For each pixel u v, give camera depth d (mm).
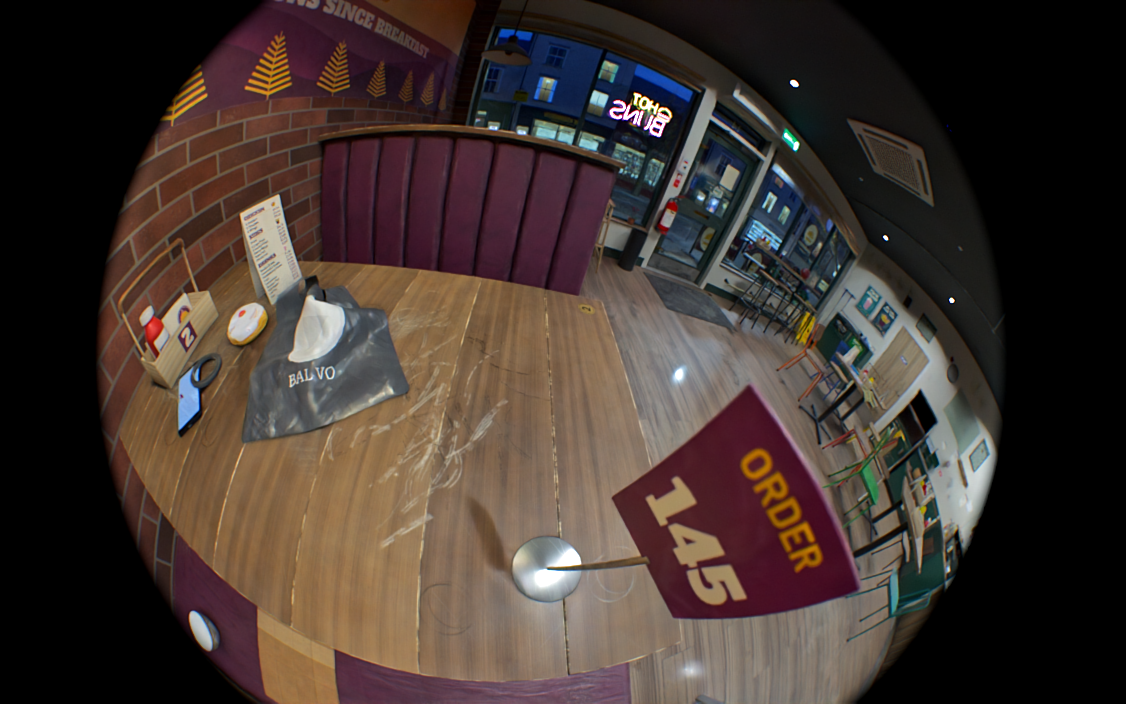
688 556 68
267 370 232
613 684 239
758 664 371
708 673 412
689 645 543
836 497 1220
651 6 704
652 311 2336
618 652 152
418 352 370
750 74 1059
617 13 949
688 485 71
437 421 304
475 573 196
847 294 3061
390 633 120
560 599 192
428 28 607
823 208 2136
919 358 1276
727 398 1737
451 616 156
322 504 183
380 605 138
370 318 346
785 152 1778
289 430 214
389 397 300
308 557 136
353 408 271
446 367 366
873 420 2254
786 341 3373
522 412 349
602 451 337
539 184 820
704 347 2168
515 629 162
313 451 216
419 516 220
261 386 220
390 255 900
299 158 468
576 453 326
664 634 168
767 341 2949
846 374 2805
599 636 167
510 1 839
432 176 749
